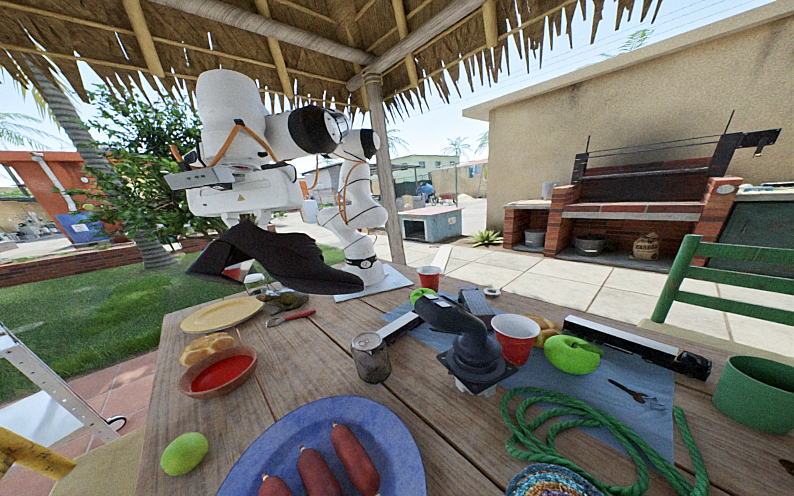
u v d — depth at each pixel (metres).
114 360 1.493
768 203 1.597
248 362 0.484
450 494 0.268
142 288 2.801
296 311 0.728
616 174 2.375
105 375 1.368
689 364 0.379
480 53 1.473
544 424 0.334
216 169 0.288
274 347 0.562
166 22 1.229
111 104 2.086
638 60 2.068
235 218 0.387
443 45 1.516
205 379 0.448
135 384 1.276
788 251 0.632
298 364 0.498
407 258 3.081
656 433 0.310
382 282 0.876
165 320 0.747
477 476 0.282
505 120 3.064
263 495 0.263
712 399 0.342
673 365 0.401
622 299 1.673
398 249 2.346
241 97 0.335
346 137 0.729
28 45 1.108
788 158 1.790
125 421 1.035
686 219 1.819
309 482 0.272
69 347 1.665
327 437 0.340
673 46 1.909
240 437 0.355
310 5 1.431
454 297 0.725
